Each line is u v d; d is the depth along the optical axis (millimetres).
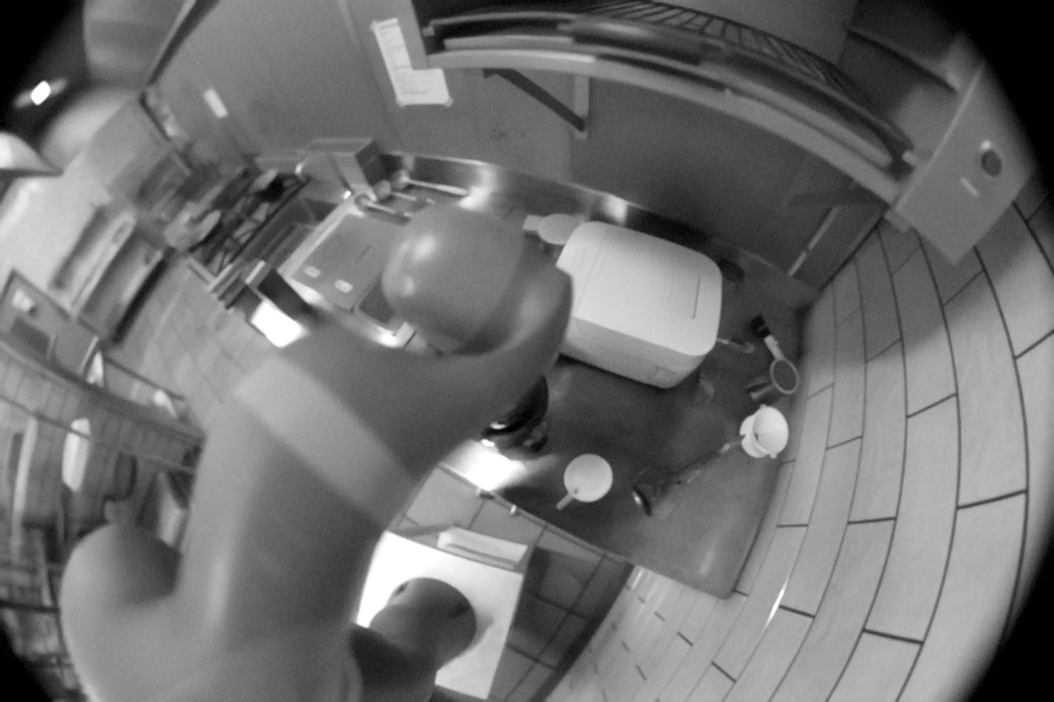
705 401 648
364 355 173
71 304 1615
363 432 157
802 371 633
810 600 280
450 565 739
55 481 592
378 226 1000
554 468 647
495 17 209
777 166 472
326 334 178
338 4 495
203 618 74
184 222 1262
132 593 70
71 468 585
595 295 563
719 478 588
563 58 226
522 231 915
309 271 962
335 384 157
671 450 629
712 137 517
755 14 225
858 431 355
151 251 2672
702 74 171
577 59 221
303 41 643
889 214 166
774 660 261
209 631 71
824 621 227
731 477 584
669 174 663
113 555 79
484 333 263
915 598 109
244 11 497
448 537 1283
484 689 583
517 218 941
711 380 677
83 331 2081
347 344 174
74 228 1485
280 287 797
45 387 547
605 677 712
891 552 183
